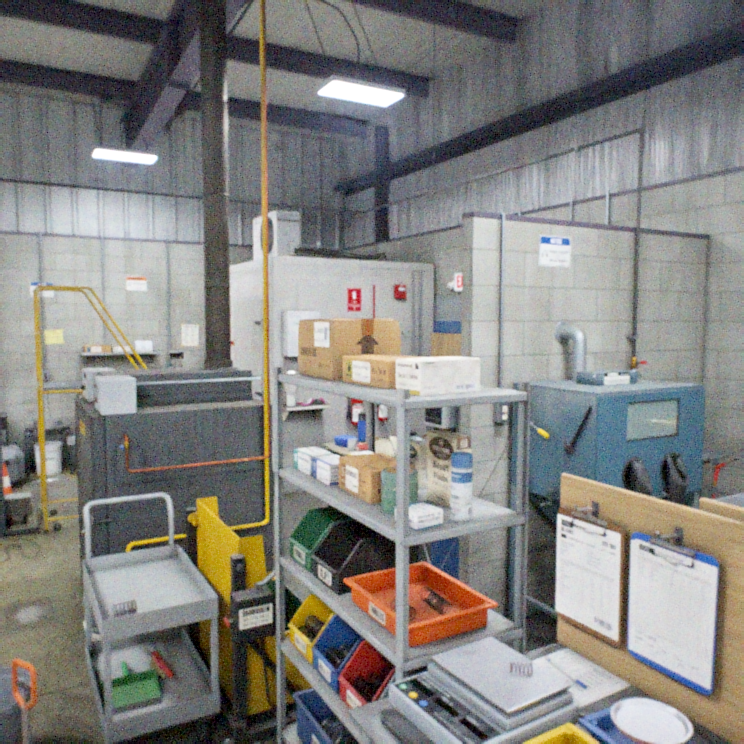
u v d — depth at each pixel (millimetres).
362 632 2039
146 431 3795
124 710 2784
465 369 1965
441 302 7394
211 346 4371
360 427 5845
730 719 1452
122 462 3742
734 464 4572
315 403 6793
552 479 3579
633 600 1639
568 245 4021
